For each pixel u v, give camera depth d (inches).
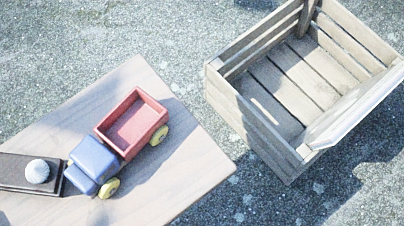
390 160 44.28
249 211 42.22
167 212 24.01
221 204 42.56
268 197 42.80
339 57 47.82
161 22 52.11
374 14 52.49
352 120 32.88
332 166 44.11
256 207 42.39
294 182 43.43
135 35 51.33
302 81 47.91
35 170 22.35
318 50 49.66
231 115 42.75
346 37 44.55
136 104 25.42
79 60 49.91
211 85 42.11
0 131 46.10
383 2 53.33
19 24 52.33
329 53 50.03
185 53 50.16
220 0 53.48
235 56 43.47
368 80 43.02
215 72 39.18
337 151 44.81
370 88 37.91
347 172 43.80
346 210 42.10
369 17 52.29
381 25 51.77
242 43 41.73
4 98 47.86
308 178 43.59
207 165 25.18
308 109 46.42
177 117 26.51
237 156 44.70
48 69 49.44
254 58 47.49
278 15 42.77
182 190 24.55
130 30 51.65
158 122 23.92
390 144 45.06
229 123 44.97
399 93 47.69
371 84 39.44
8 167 23.50
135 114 25.14
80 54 50.27
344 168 43.99
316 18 46.78
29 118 46.76
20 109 47.24
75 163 22.50
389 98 47.43
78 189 24.60
